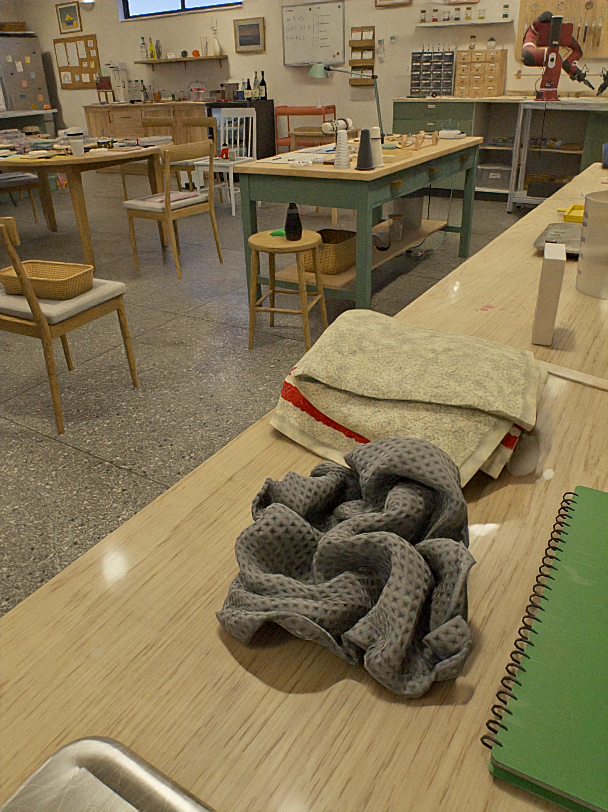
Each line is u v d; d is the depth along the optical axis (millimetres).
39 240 5005
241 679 292
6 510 1869
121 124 7775
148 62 7408
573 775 233
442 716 271
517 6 5263
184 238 4834
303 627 280
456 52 5592
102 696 286
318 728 268
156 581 351
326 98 6610
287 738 265
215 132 5772
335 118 6467
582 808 231
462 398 418
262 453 464
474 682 285
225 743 264
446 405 427
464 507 337
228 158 5547
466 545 335
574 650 284
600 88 4941
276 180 2887
